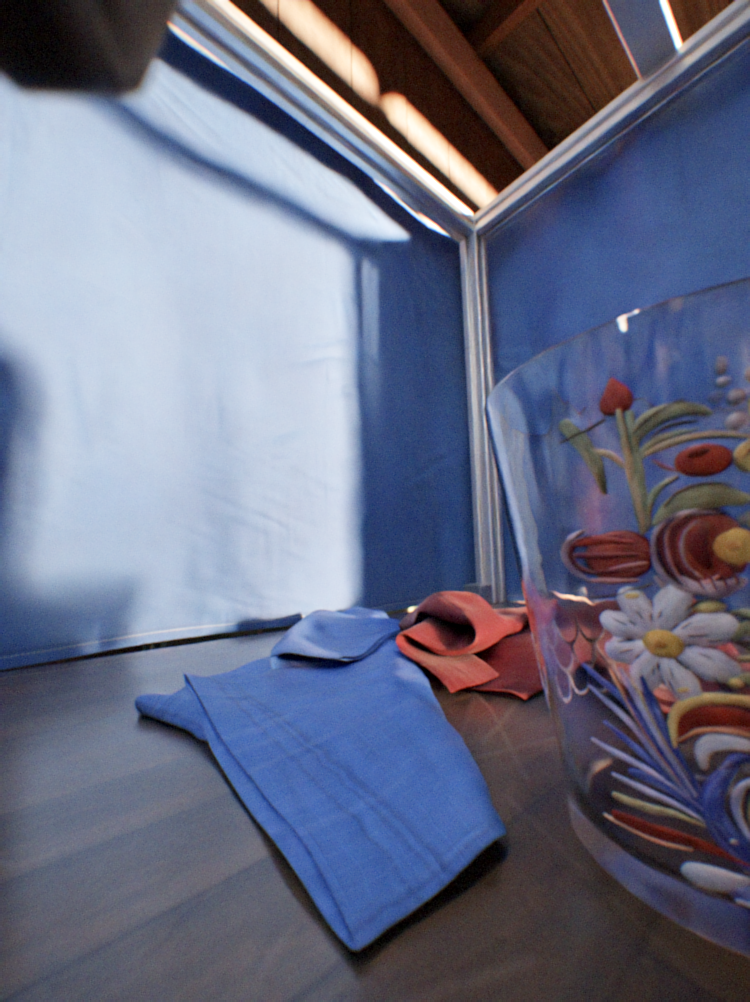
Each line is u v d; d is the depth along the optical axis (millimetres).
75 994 62
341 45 906
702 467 62
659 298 443
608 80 1360
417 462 559
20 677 240
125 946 70
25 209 290
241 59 392
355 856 84
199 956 67
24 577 271
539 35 1250
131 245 345
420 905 73
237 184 412
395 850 86
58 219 304
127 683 222
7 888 83
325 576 432
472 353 599
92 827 101
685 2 1143
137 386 340
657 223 448
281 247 435
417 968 65
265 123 437
